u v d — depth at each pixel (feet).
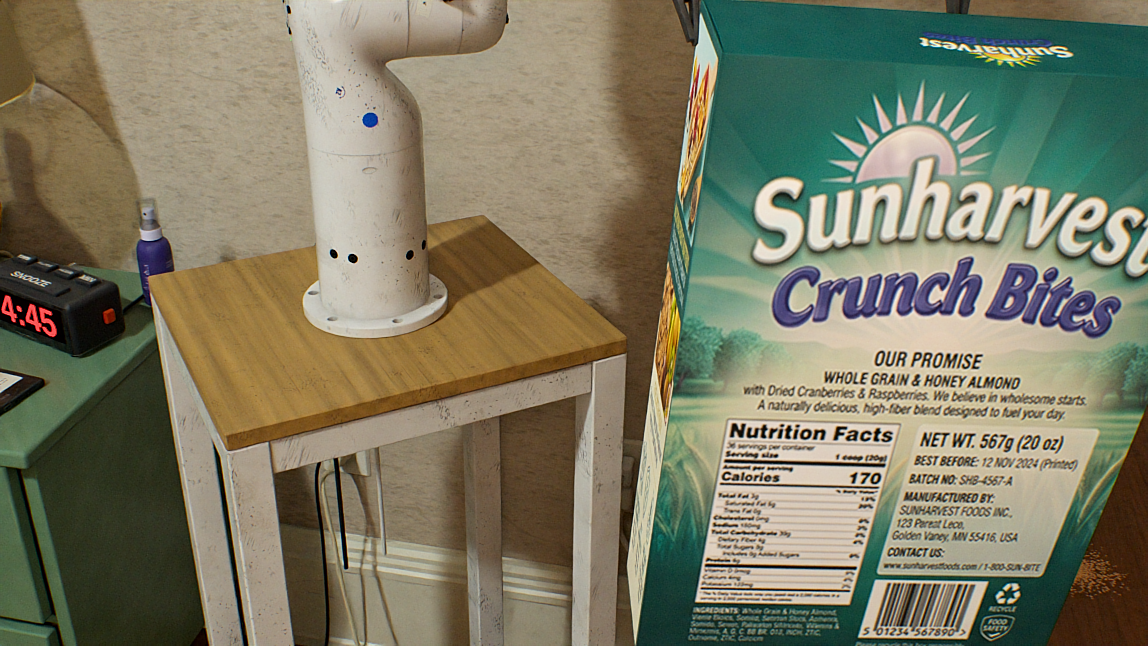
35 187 5.188
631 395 5.020
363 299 3.335
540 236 4.780
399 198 3.237
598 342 3.332
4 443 3.888
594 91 4.465
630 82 4.421
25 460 3.849
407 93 3.205
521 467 5.305
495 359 3.241
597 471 3.522
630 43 4.356
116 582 4.535
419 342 3.319
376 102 3.093
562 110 4.525
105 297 4.392
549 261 4.821
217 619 4.187
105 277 4.984
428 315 3.395
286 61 4.673
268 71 4.708
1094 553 2.307
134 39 4.769
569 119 4.535
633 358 4.939
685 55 4.333
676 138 4.480
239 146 4.885
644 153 4.533
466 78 4.549
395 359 3.234
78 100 4.948
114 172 5.068
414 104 3.218
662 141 4.497
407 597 5.719
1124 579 2.239
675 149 4.500
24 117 5.041
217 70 4.753
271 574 3.138
